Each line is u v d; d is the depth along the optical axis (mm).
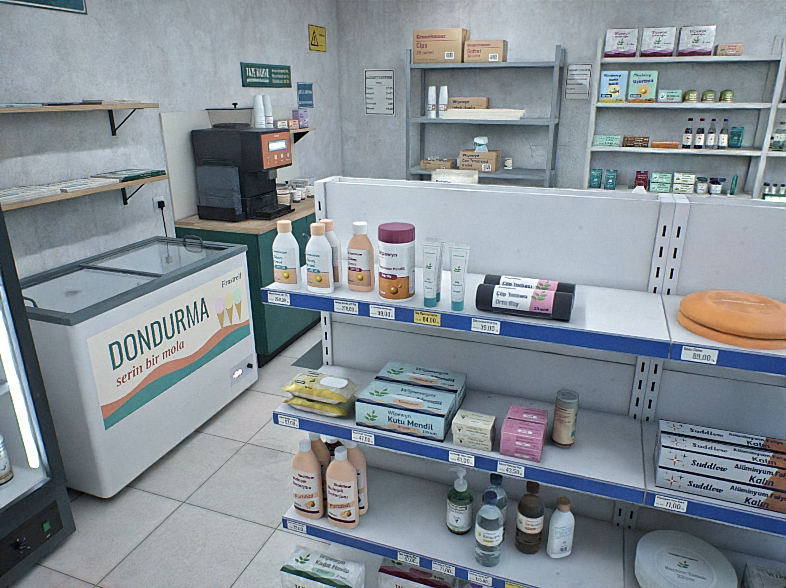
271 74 4141
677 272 1315
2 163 2395
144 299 2362
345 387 1467
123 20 2890
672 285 1328
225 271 2857
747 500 1151
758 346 1054
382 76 5039
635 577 1410
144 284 2398
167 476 2533
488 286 1221
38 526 2013
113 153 2924
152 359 2444
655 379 1412
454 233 1483
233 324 2971
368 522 1591
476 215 1448
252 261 3279
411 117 5073
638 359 1411
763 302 1146
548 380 1523
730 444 1187
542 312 1175
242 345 3071
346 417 1470
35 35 2467
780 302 1151
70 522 2145
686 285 1327
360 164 5384
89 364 2137
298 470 1559
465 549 1497
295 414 1484
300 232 3657
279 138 3370
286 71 4323
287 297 1358
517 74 4657
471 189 1523
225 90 3703
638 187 3089
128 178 2747
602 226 1350
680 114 4347
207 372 2812
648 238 1323
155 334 2444
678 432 1223
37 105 2276
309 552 1633
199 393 2771
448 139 5021
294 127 4238
